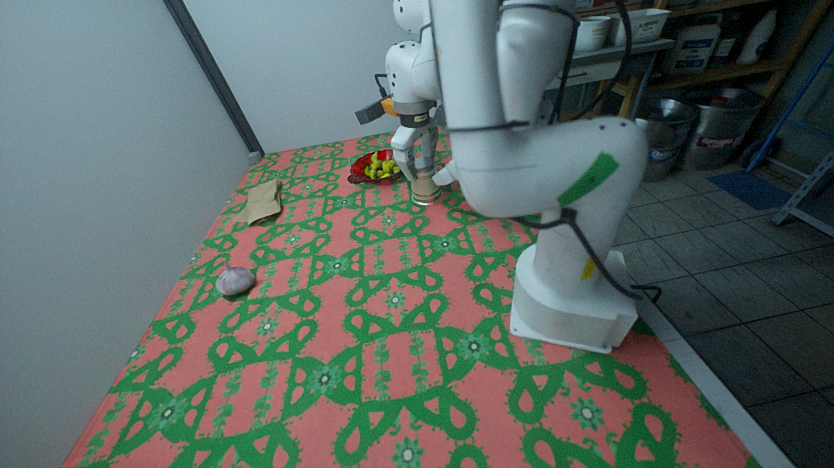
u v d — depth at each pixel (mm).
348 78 877
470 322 440
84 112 465
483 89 218
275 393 395
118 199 492
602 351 382
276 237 644
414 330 440
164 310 525
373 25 805
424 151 657
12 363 335
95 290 432
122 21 566
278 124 928
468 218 618
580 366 376
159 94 622
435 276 513
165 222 575
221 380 417
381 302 485
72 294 403
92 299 426
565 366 378
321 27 789
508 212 265
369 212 673
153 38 635
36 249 375
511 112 345
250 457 343
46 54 428
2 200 353
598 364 376
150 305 511
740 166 1866
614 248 1513
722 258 1393
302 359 426
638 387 352
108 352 433
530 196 251
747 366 1045
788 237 1440
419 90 482
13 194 363
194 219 651
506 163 238
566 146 246
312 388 394
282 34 785
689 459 299
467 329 432
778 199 1629
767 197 1651
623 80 1727
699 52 1595
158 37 650
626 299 356
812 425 906
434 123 613
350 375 401
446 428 343
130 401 409
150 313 508
